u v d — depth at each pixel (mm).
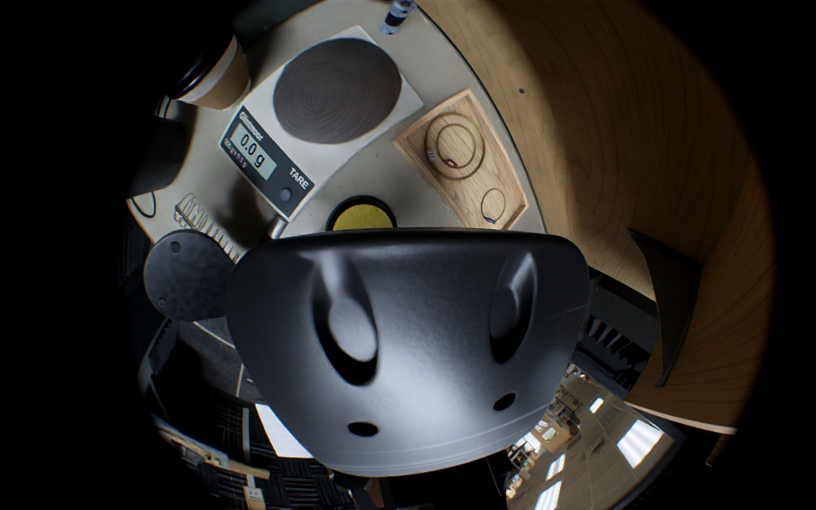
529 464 2829
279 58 54
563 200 291
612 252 276
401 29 100
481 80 182
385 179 194
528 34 80
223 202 94
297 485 448
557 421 2360
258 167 96
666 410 53
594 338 664
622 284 308
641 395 122
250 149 82
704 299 71
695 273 105
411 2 54
